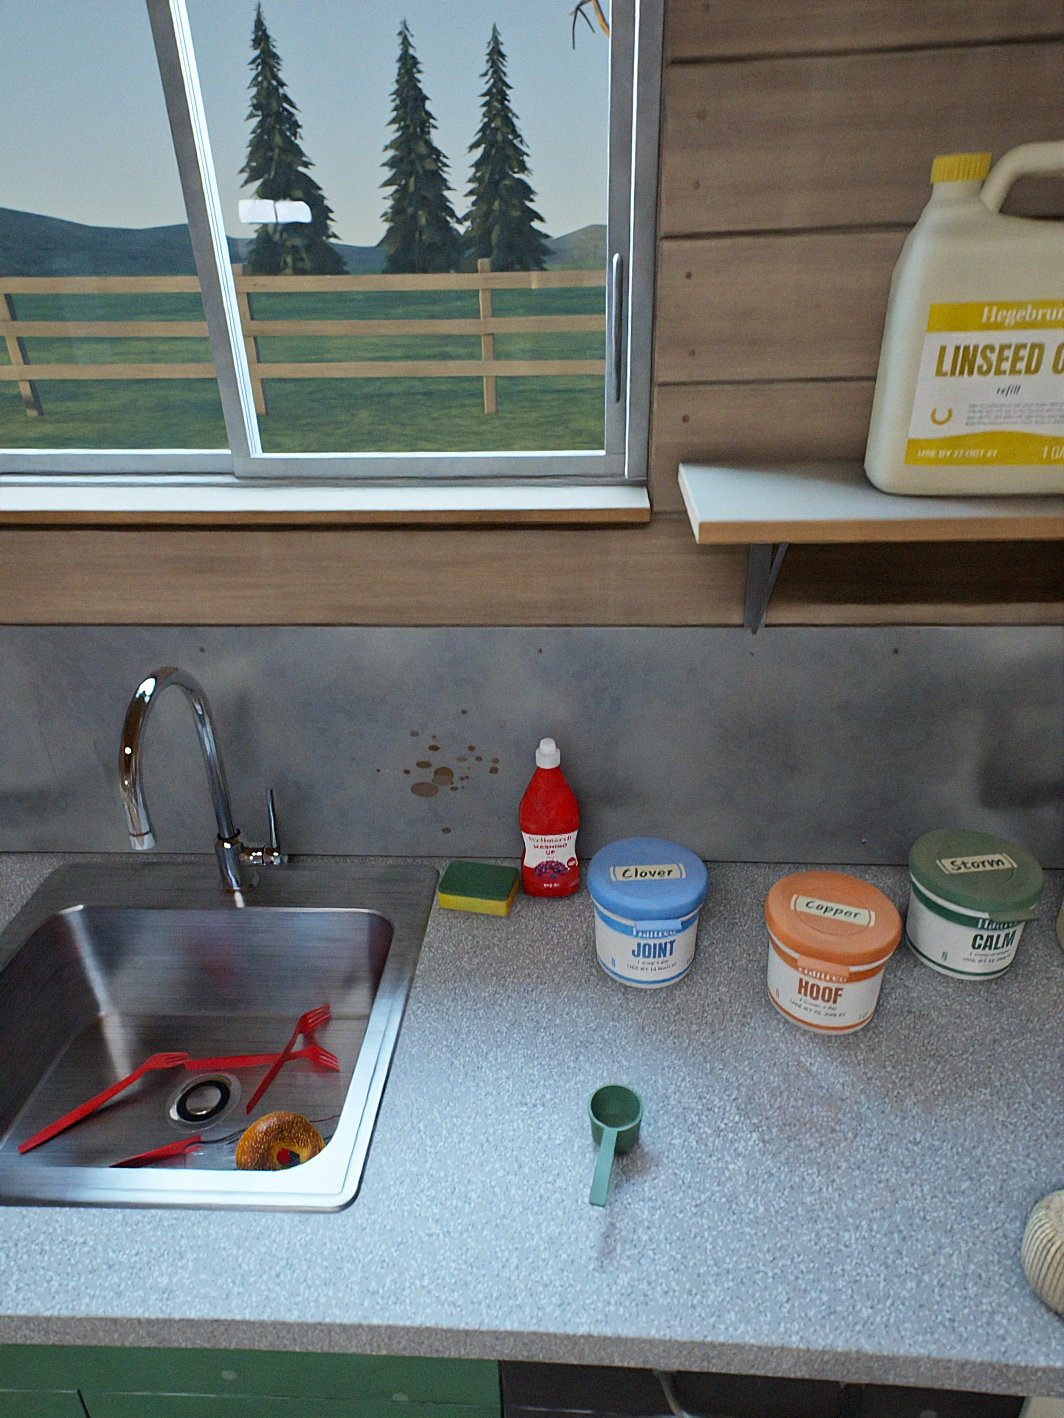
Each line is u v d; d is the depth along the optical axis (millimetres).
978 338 803
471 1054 994
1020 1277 781
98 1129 1129
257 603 1148
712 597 1109
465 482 1134
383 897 1229
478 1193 853
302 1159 1042
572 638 1140
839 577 1089
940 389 826
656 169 974
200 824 1304
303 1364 858
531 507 1039
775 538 829
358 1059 990
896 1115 917
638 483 1122
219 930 1233
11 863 1324
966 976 1074
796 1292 771
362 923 1215
